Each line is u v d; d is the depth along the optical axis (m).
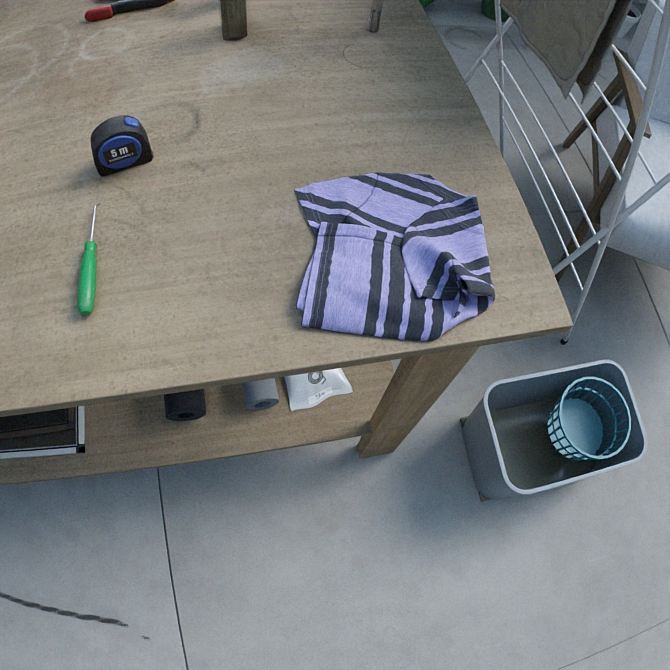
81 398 0.522
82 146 0.654
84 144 0.656
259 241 0.607
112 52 0.738
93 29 0.766
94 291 0.557
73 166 0.640
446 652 1.191
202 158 0.653
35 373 0.528
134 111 0.683
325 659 1.173
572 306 1.603
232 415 1.164
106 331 0.552
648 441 1.439
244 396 1.137
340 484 1.350
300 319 0.572
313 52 0.751
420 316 0.562
